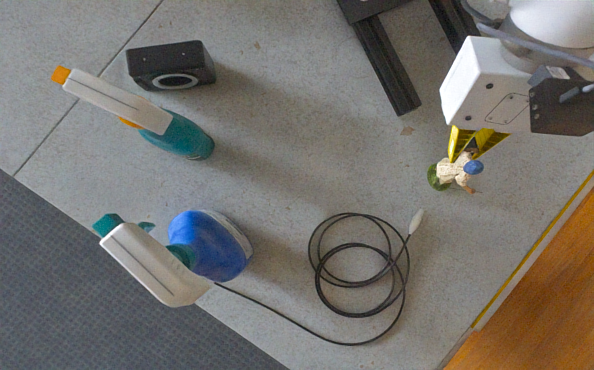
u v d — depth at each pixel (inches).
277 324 21.05
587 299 55.27
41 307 55.31
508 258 21.15
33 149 21.47
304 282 21.14
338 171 21.37
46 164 21.43
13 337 55.16
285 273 21.16
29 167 21.43
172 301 10.86
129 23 21.73
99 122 21.52
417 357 20.96
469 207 21.27
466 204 21.28
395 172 21.36
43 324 55.22
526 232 21.21
